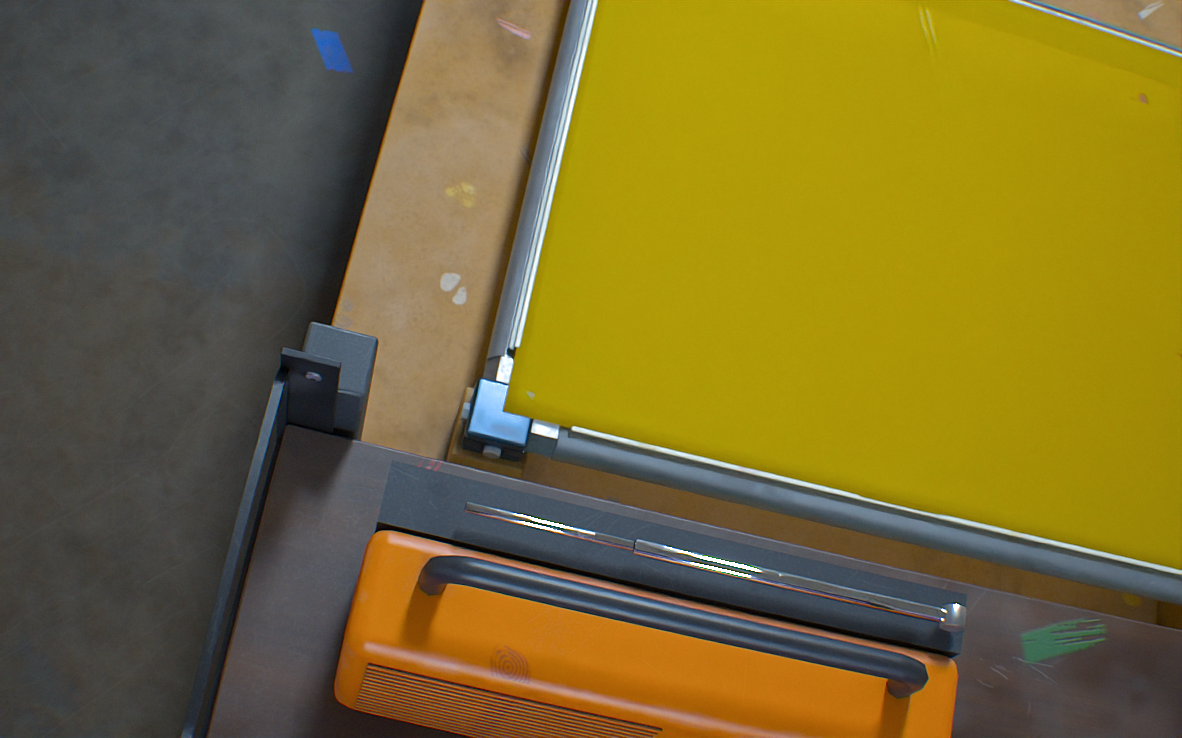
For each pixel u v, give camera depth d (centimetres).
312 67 240.9
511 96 146.2
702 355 129.6
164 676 203.9
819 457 128.1
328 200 233.4
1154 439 135.6
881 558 136.9
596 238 131.6
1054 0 163.9
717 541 57.6
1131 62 150.0
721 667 55.7
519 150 144.3
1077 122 146.4
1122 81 149.1
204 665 57.6
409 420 133.0
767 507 127.4
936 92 144.4
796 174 138.1
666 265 132.2
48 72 231.8
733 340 130.8
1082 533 130.3
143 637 205.2
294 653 65.2
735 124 138.7
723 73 140.3
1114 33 150.7
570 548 56.4
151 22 238.3
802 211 136.9
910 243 138.0
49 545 206.9
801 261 135.0
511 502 56.6
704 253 133.4
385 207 139.6
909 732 56.2
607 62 137.8
